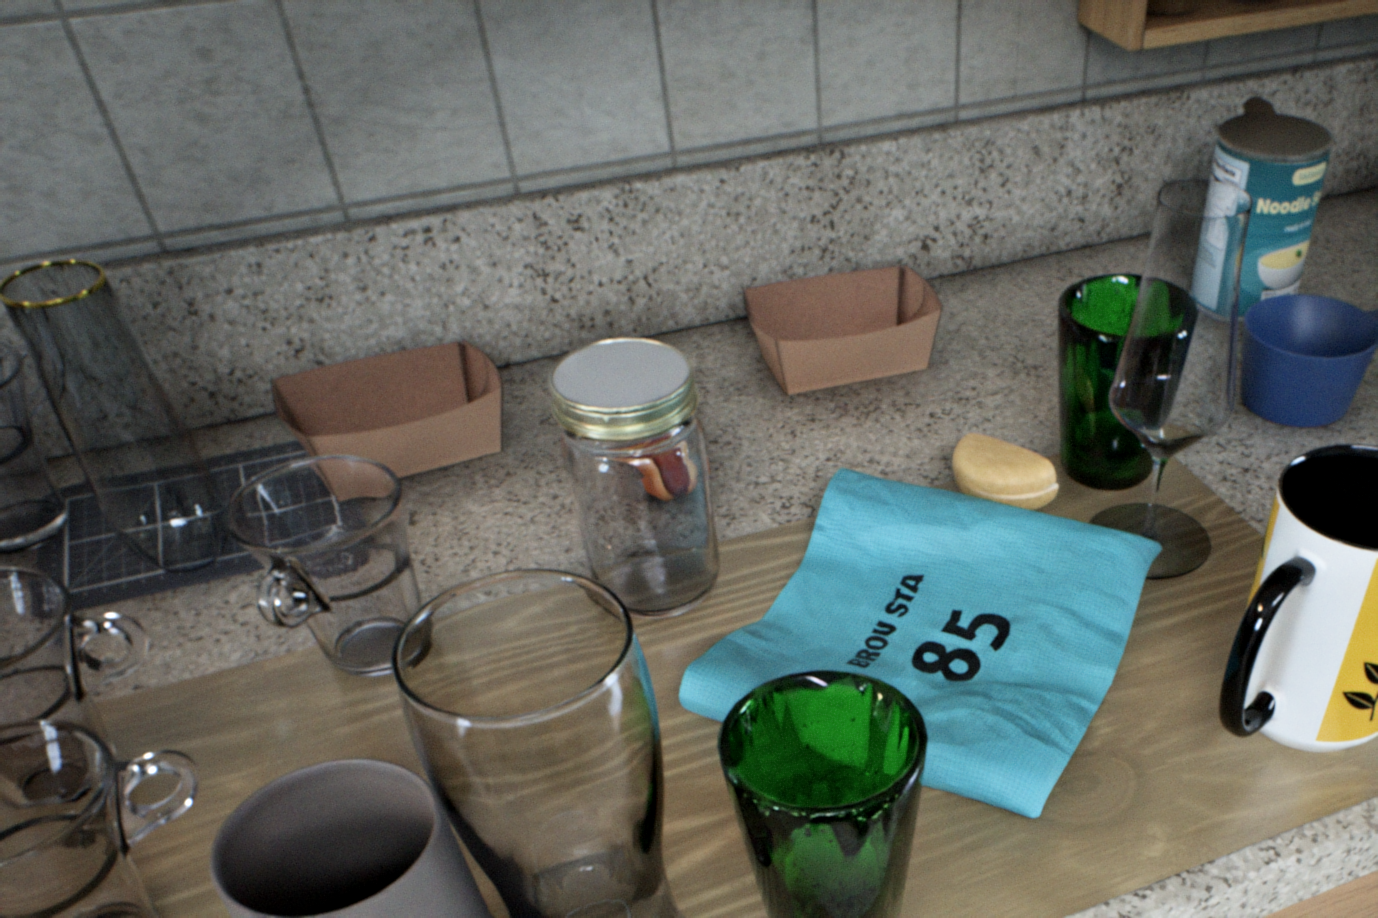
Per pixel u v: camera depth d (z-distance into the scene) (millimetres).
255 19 680
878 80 846
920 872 560
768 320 859
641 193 817
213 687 634
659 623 673
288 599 684
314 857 469
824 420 815
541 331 849
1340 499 590
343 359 805
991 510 691
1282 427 817
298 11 686
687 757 606
